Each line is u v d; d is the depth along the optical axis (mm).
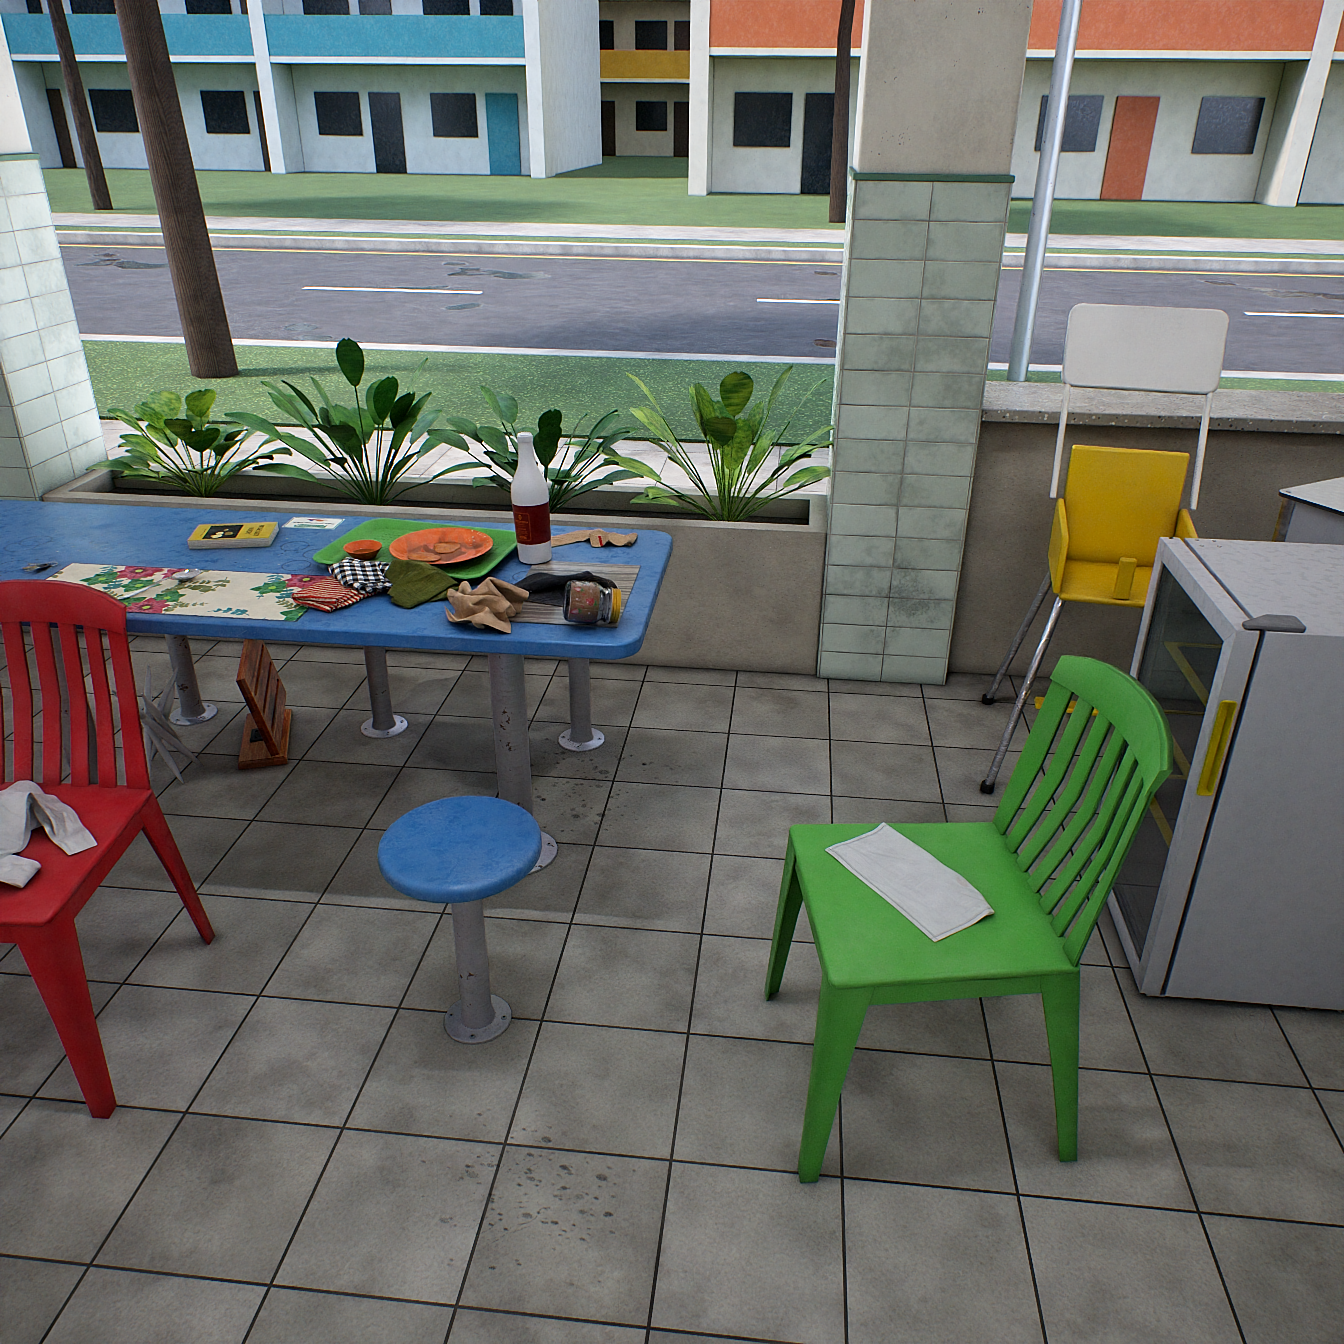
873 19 2738
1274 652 1912
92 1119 1989
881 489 3271
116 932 2440
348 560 2344
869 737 3242
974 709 3402
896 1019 2231
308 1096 2040
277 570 2380
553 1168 1907
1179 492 2922
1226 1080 2098
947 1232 1806
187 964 2351
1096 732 1850
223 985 2296
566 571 2387
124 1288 1705
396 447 3516
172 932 2442
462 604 2123
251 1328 1651
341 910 2515
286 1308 1679
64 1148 1933
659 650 3614
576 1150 1941
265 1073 2088
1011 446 3269
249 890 2576
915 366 3099
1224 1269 1753
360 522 2663
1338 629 1909
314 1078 2078
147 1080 2070
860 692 3495
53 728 2169
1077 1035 1809
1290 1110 2036
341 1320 1663
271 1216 1818
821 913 1851
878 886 1916
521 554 2417
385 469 3624
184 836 2764
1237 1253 1778
